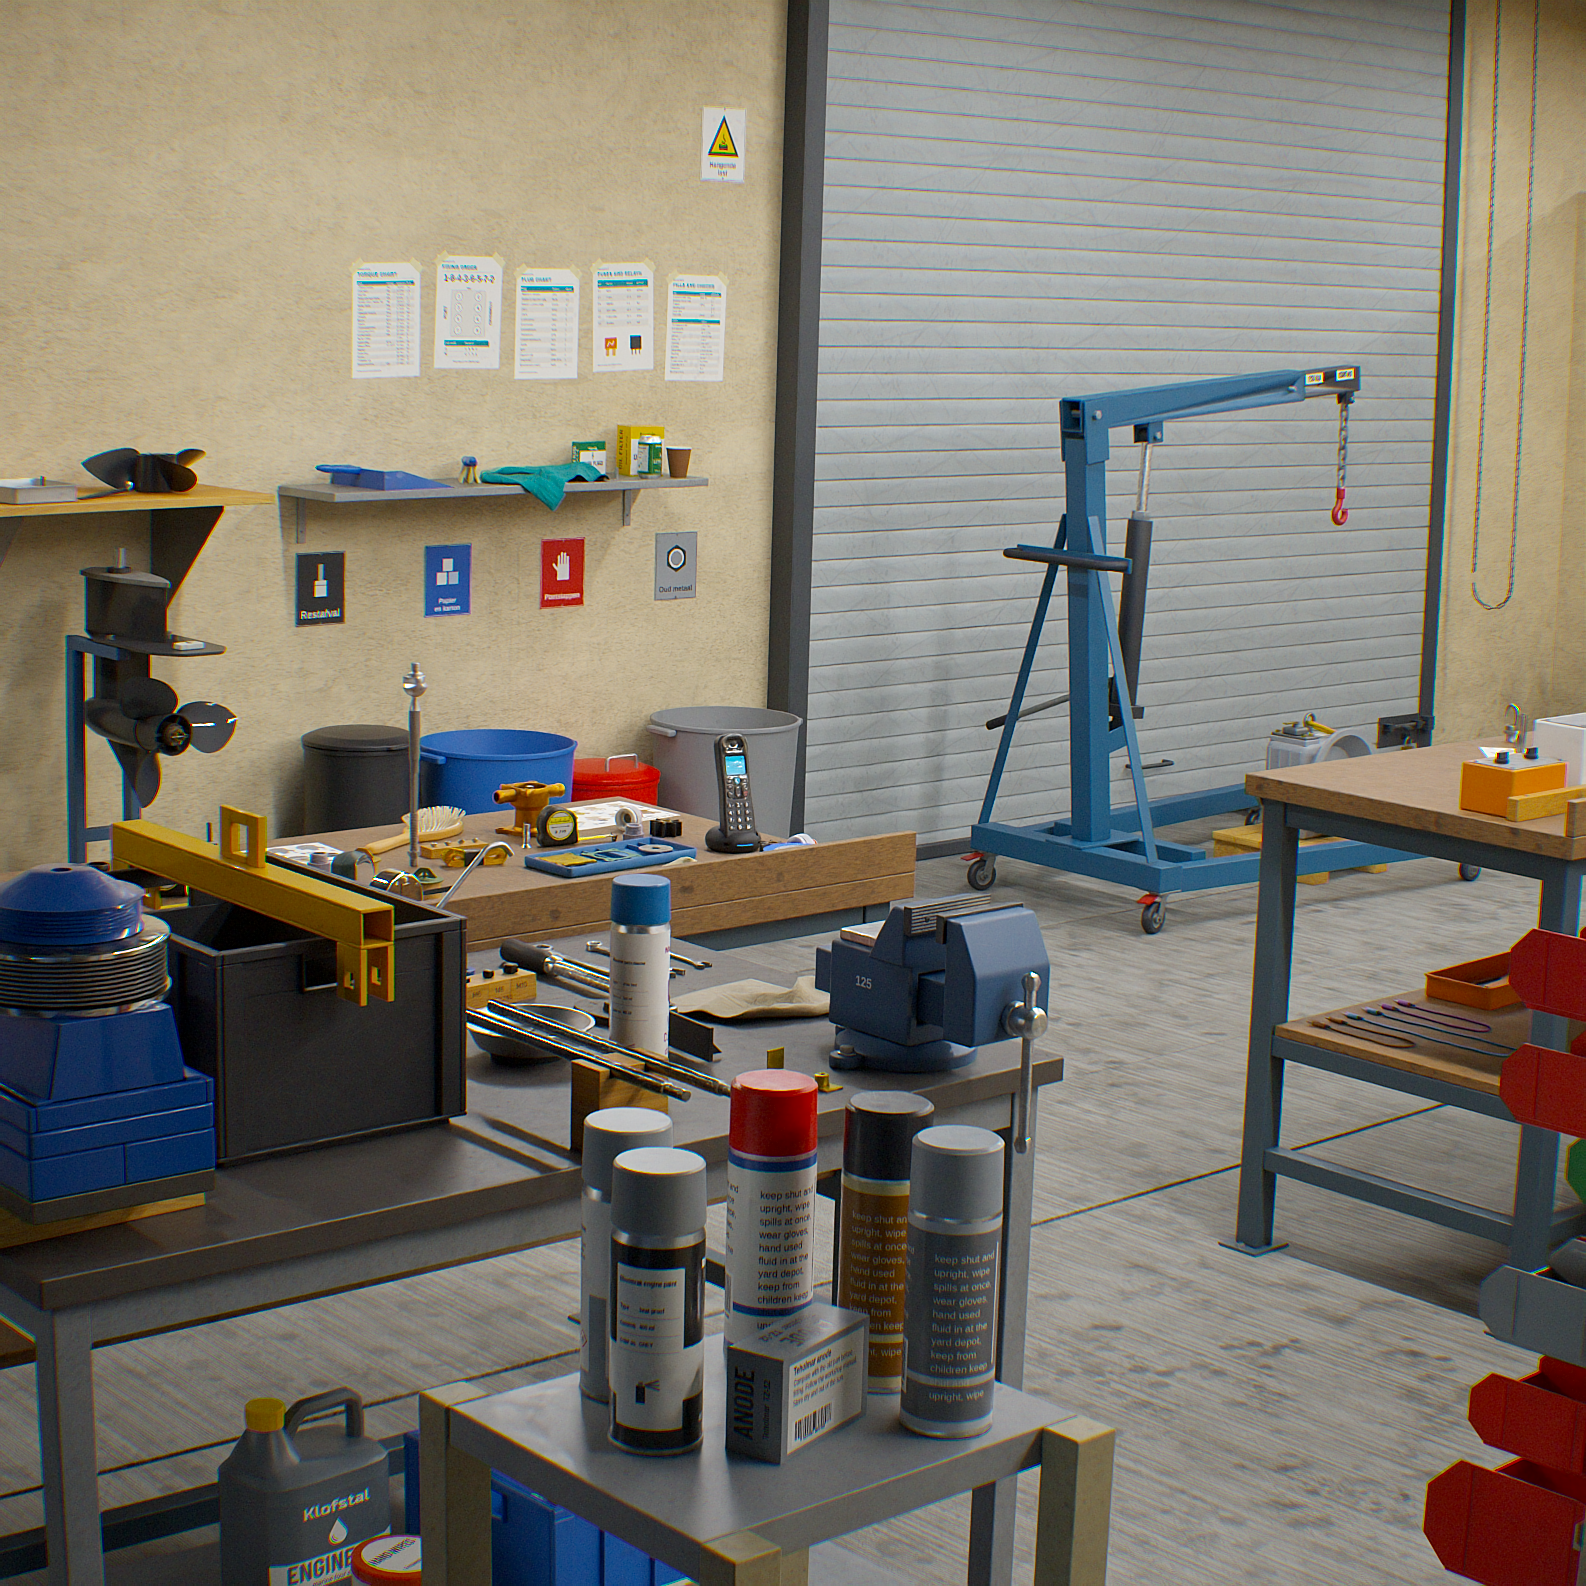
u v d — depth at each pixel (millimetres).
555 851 4316
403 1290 5041
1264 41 9431
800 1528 1855
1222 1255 5361
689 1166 1916
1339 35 9687
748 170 8161
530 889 3853
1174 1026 7004
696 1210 1914
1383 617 10296
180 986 2836
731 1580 1773
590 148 7782
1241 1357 4845
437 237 7497
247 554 7259
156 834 3127
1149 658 9475
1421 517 10363
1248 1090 5366
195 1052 2834
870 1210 2032
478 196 7563
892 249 8458
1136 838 8290
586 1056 2934
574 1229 2916
